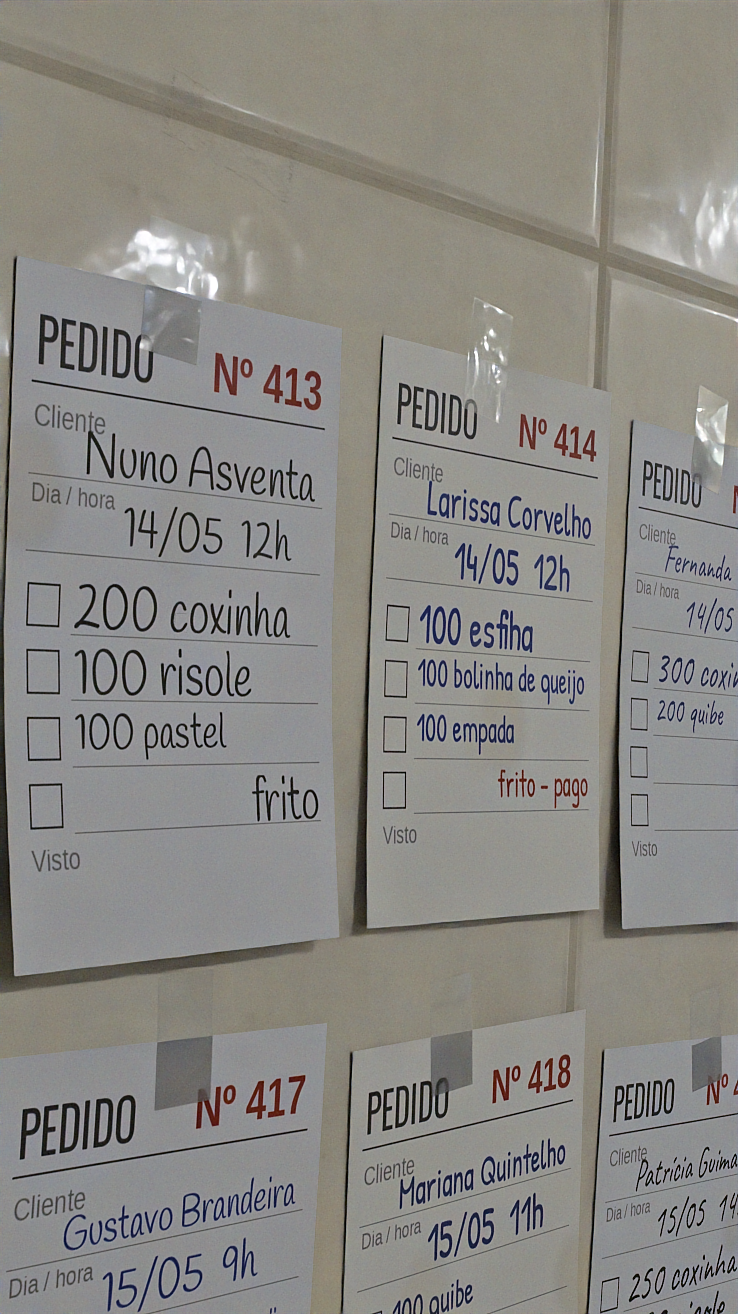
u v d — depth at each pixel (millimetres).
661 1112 650
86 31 461
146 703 476
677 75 647
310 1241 525
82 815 459
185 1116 490
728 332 674
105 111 466
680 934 658
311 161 518
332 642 528
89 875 459
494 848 577
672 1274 657
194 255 487
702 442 661
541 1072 600
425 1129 560
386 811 542
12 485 446
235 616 500
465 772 568
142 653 476
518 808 586
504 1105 587
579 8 606
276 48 508
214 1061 497
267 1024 512
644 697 638
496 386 577
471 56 567
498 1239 586
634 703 633
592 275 614
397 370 544
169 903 477
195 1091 492
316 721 521
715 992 674
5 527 446
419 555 553
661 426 644
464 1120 573
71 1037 463
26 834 446
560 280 601
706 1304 672
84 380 461
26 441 449
